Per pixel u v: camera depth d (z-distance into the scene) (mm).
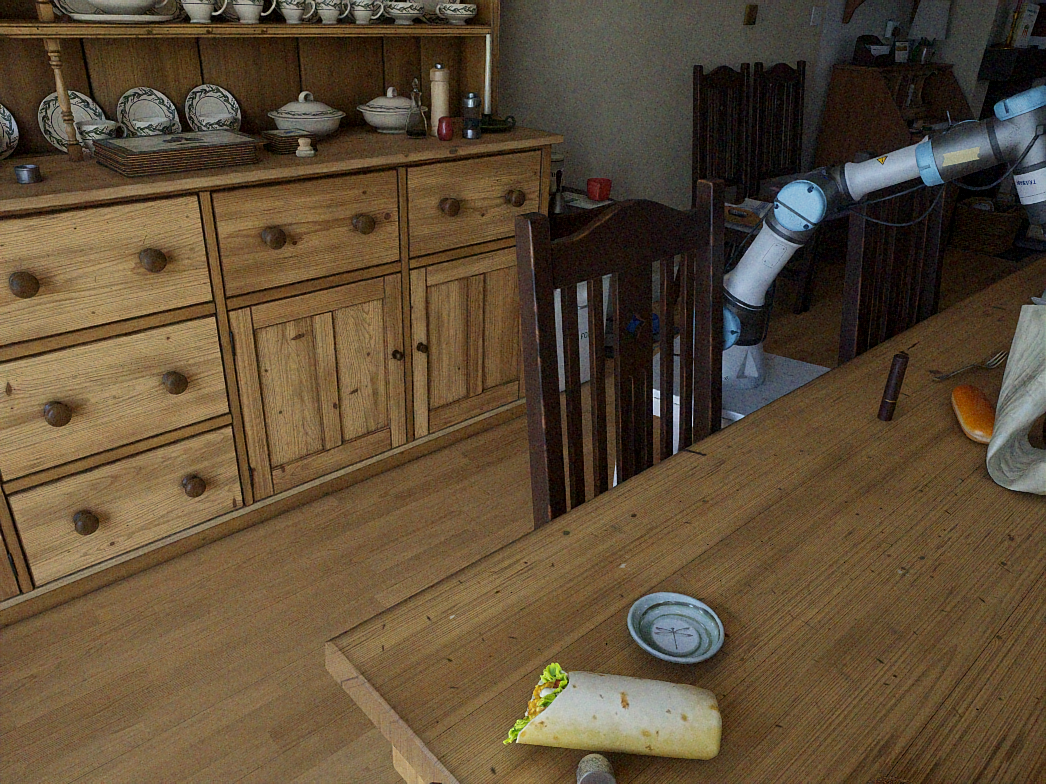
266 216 1873
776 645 795
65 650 1746
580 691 657
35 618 1830
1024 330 1144
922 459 1135
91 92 1946
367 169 2009
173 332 1819
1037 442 1191
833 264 4570
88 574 1888
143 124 1878
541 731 650
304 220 1944
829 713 721
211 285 1851
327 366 2146
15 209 1496
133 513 1913
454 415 2554
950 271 4524
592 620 818
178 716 1599
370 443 2351
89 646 1758
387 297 2200
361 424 2316
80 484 1799
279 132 1991
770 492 1044
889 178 1203
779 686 747
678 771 661
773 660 777
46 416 1657
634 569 893
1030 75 4693
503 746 677
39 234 1563
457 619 813
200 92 2078
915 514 1010
